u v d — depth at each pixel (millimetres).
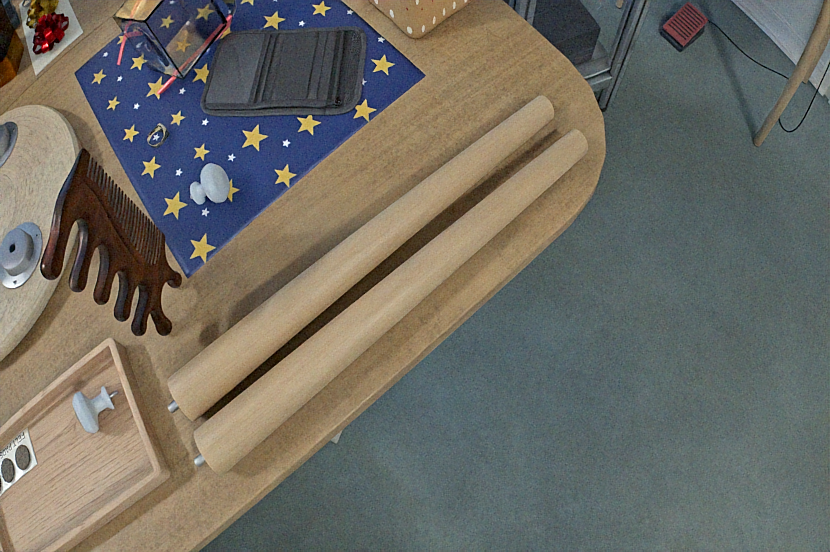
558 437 1100
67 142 479
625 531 1020
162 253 409
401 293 402
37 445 385
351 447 1106
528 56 527
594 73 1276
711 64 1487
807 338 1153
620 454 1081
